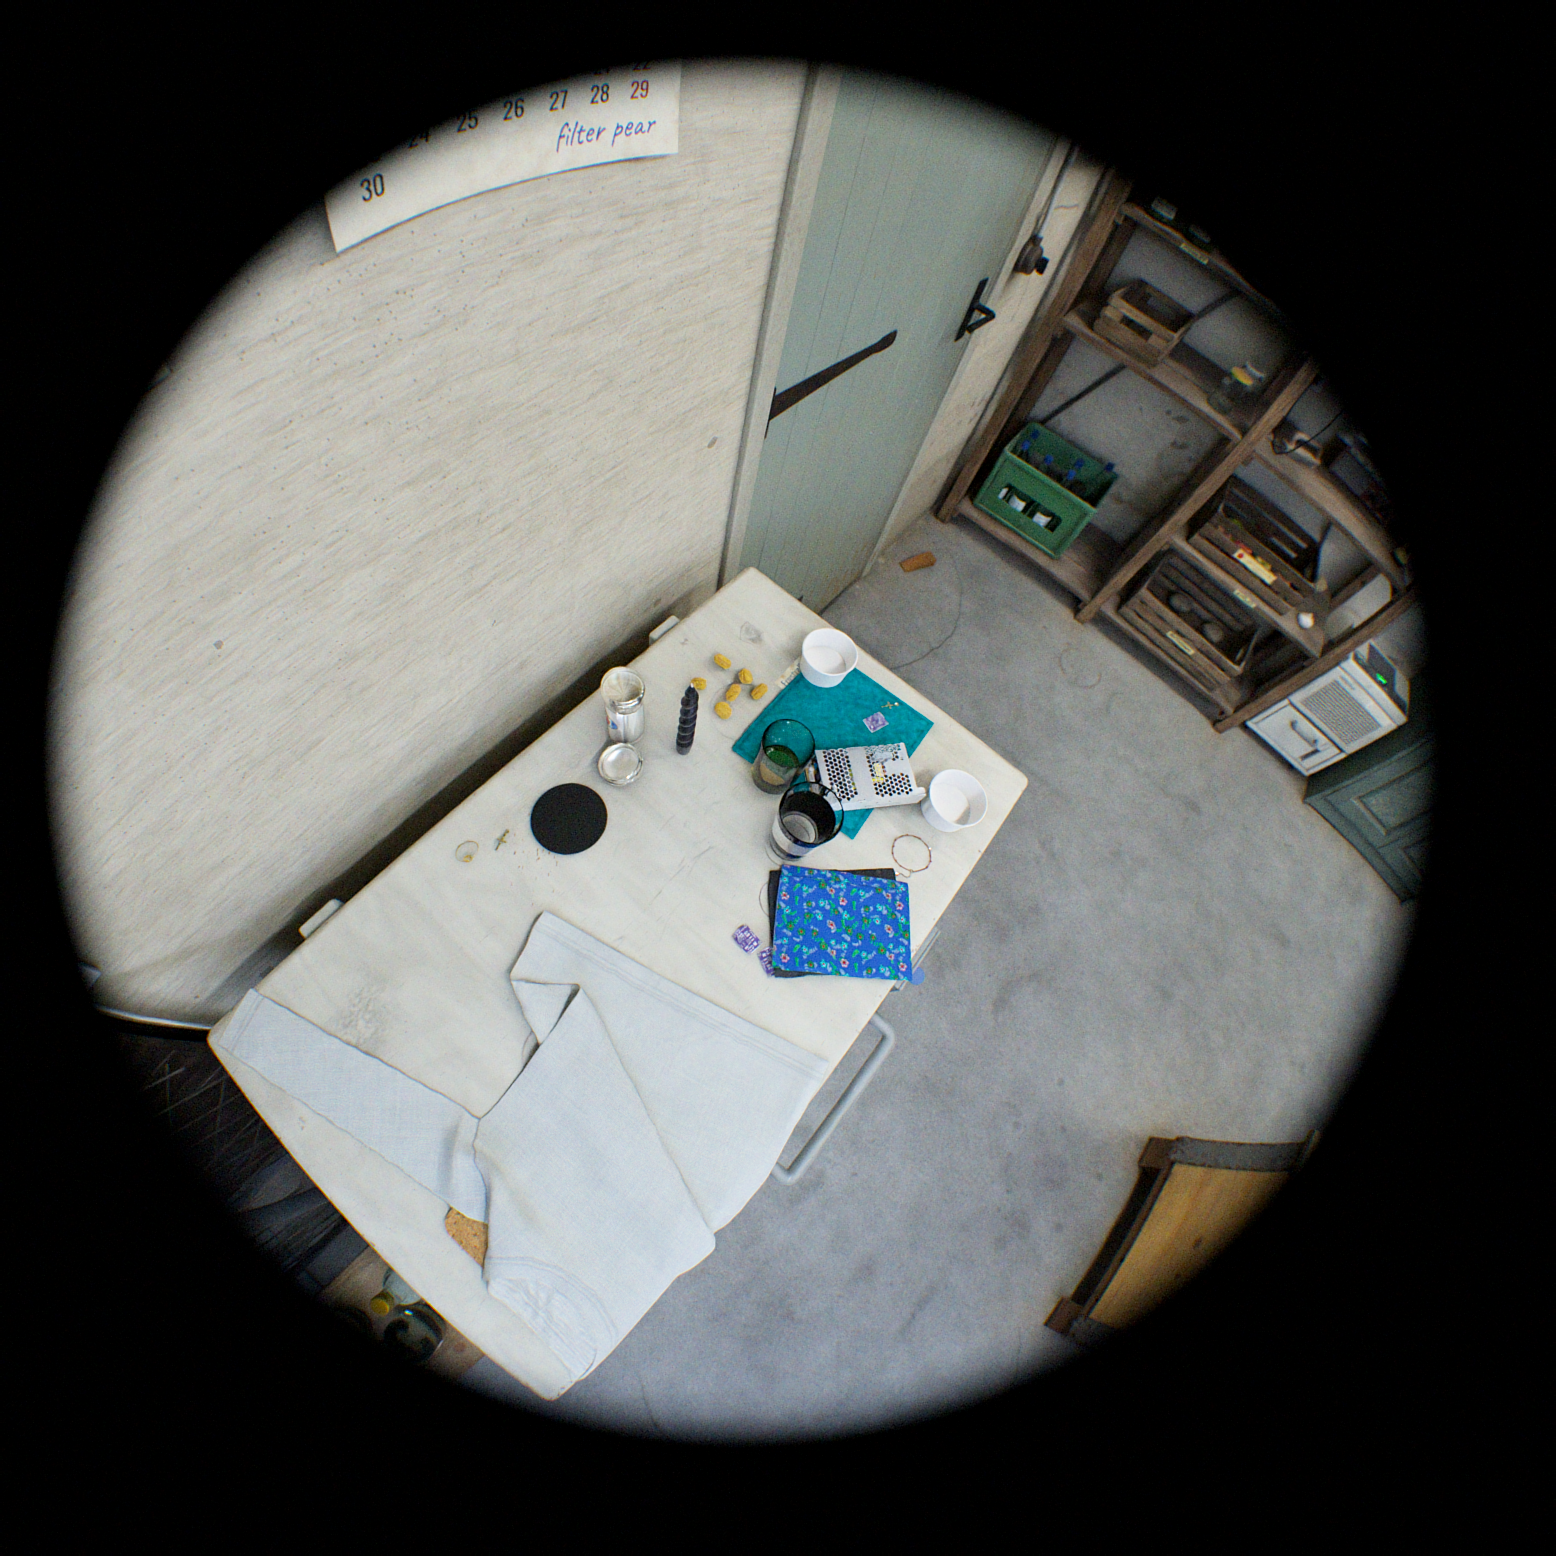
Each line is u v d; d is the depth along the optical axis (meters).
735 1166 0.653
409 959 0.699
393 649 0.650
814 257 0.745
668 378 0.706
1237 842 1.967
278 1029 0.638
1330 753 1.956
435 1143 0.619
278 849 0.700
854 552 1.940
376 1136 0.611
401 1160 0.605
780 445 1.050
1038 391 2.143
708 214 0.564
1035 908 1.761
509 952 0.720
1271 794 2.082
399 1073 0.643
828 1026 0.736
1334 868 1.987
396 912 0.719
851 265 0.820
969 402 1.810
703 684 0.893
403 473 0.514
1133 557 1.968
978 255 1.113
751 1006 0.734
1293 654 2.160
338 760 0.691
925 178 0.786
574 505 0.735
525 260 0.457
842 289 0.849
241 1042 0.624
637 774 0.818
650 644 0.988
